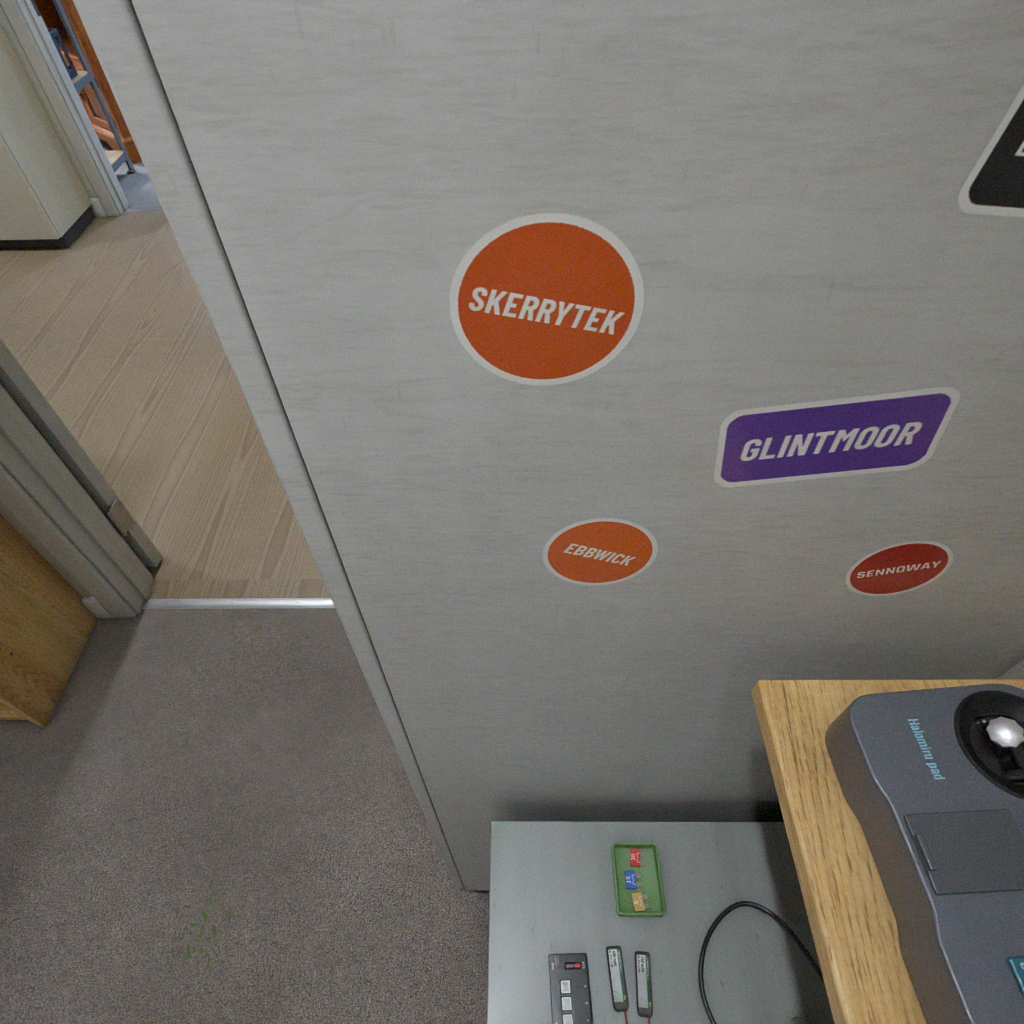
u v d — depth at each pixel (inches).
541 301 10.75
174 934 53.98
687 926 28.74
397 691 22.84
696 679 21.91
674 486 14.32
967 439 13.15
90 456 90.86
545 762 28.53
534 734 25.94
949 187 9.29
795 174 9.17
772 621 18.87
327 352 11.60
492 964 27.99
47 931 54.29
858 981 13.78
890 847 14.50
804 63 8.13
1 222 123.44
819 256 10.12
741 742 26.46
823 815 15.91
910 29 7.85
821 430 12.94
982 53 8.03
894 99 8.43
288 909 54.97
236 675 68.96
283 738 64.47
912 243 9.94
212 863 57.36
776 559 16.45
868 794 15.10
